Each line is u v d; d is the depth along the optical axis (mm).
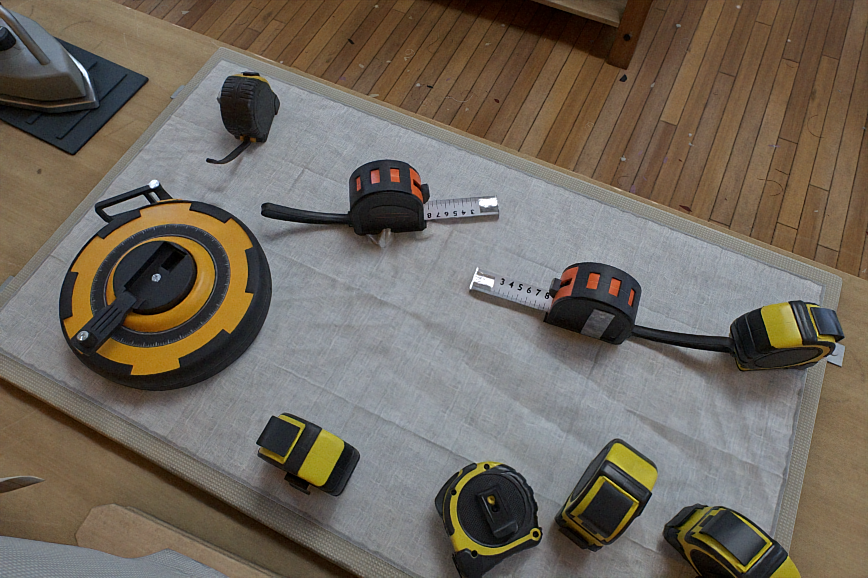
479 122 1804
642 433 522
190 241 559
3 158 690
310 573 495
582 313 525
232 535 508
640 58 1918
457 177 646
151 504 520
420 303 579
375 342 561
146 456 518
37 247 636
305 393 539
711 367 548
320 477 438
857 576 491
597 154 1746
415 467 510
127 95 726
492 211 614
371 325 569
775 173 1712
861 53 1922
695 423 525
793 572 405
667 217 623
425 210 617
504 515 449
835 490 521
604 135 1778
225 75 715
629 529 487
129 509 487
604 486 426
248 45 1956
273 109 672
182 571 298
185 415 531
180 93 704
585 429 523
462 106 1832
